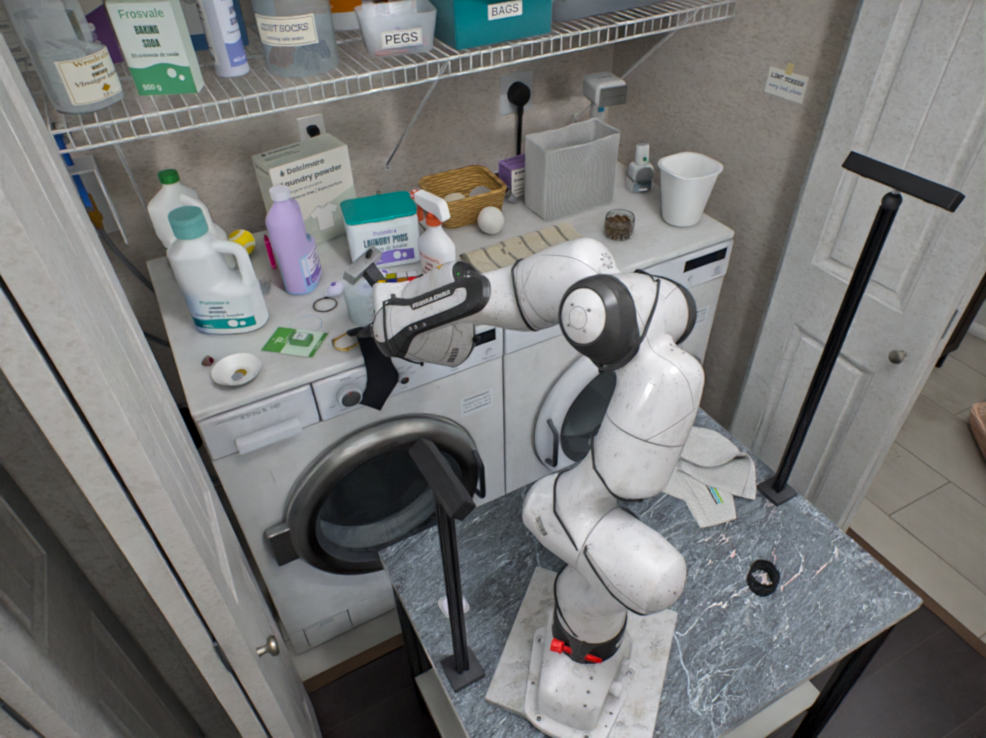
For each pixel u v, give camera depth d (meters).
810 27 1.572
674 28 1.664
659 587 0.890
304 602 1.832
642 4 1.667
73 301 0.589
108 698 1.126
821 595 1.295
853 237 1.485
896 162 1.349
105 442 0.646
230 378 1.393
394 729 1.820
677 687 1.174
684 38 1.917
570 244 0.939
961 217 1.272
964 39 1.178
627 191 1.958
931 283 1.364
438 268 1.181
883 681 1.876
